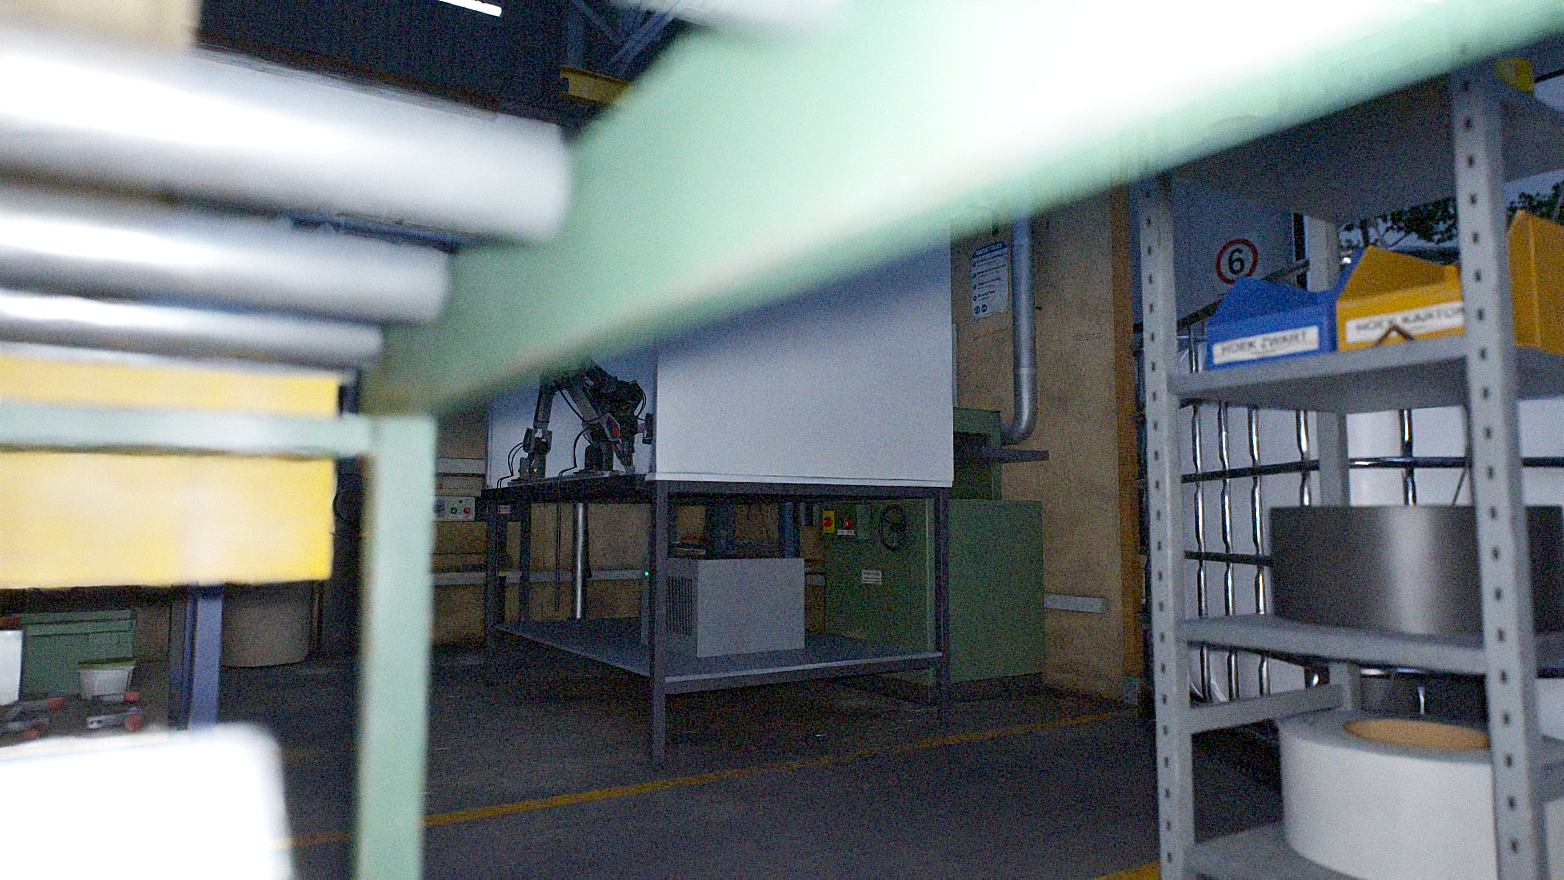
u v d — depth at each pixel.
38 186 0.535
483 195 0.426
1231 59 0.175
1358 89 1.387
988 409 4.038
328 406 0.934
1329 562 1.488
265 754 2.617
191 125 0.365
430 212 0.425
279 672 4.044
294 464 0.915
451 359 0.639
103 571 0.831
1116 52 0.190
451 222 0.436
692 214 0.345
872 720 3.072
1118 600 3.441
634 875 1.722
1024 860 1.800
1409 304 1.413
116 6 0.348
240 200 4.666
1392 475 2.019
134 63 0.357
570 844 1.887
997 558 3.500
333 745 2.723
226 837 0.170
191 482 0.870
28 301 0.702
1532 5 6.522
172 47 0.402
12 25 0.342
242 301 0.593
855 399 2.844
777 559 3.018
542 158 0.436
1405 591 1.410
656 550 2.489
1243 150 1.566
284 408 0.914
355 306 0.618
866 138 0.258
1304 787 1.523
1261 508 2.342
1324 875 1.445
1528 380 1.466
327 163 0.392
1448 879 1.359
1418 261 1.648
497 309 0.552
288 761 2.540
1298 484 2.187
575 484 2.889
